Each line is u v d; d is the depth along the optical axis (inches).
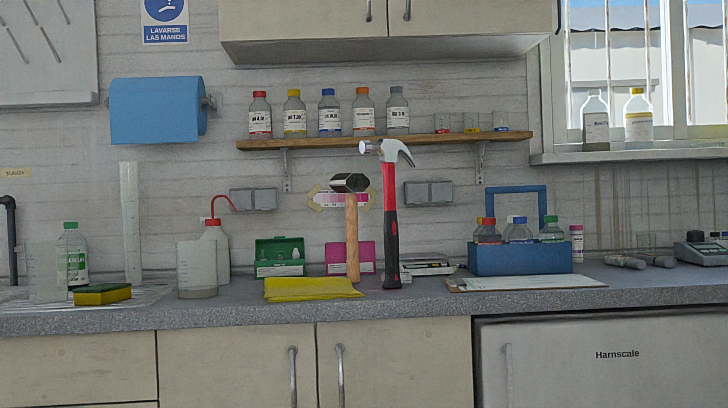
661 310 61.15
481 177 81.30
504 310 57.18
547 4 69.64
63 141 79.08
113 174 79.40
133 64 79.38
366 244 75.18
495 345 57.86
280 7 68.33
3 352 56.58
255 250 76.83
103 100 79.25
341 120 80.63
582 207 82.13
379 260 81.19
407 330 58.19
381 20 68.83
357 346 58.00
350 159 80.71
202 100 75.26
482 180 81.30
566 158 76.77
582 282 61.09
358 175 67.95
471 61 81.34
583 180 82.11
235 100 79.99
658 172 82.53
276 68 80.20
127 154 79.45
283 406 57.75
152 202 79.65
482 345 58.00
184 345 57.29
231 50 72.22
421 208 81.18
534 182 81.83
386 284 62.53
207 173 79.92
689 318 58.73
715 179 82.89
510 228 81.73
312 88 80.41
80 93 76.34
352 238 67.77
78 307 57.97
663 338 58.56
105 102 74.76
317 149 80.51
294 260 74.56
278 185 80.33
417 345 58.25
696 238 74.88
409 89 80.97
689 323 58.65
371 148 61.44
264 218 80.30
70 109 79.12
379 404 58.14
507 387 56.39
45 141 78.98
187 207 79.85
